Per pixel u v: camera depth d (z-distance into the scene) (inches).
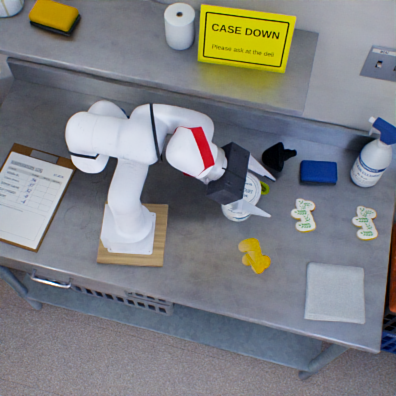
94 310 85.49
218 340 83.28
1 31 52.74
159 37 52.24
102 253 61.05
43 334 92.98
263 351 82.50
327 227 62.68
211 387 88.97
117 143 41.78
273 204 64.01
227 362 90.63
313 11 50.45
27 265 62.27
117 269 60.78
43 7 52.40
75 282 66.02
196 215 63.51
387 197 64.24
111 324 93.57
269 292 59.46
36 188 65.06
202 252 61.53
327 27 51.73
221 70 50.46
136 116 42.26
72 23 52.18
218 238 62.24
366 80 56.79
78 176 65.90
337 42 53.10
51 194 64.70
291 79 49.93
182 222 63.15
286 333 83.62
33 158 66.85
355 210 63.56
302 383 89.09
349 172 65.73
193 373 89.94
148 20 53.17
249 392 88.58
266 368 90.16
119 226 57.17
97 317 94.11
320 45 54.02
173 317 84.87
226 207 60.42
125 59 51.14
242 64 50.32
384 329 80.63
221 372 89.96
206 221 63.17
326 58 55.41
